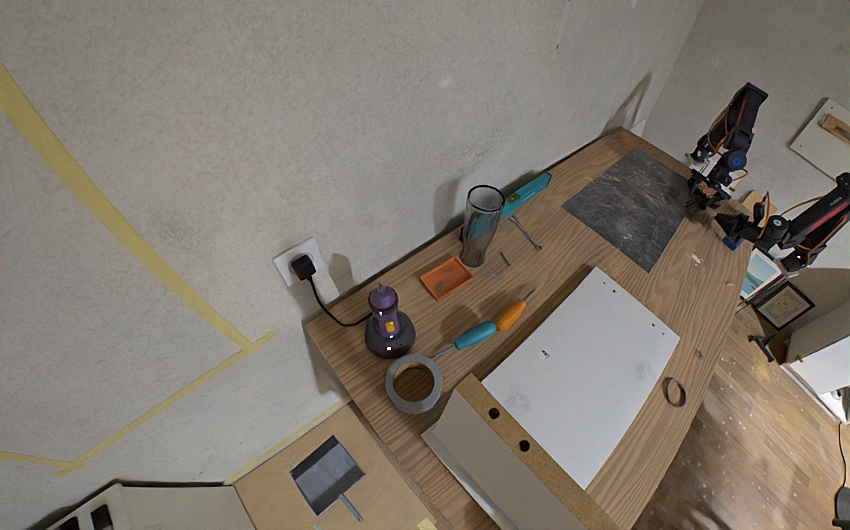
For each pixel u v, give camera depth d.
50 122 0.179
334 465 1.087
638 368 0.580
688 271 0.762
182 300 0.414
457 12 0.401
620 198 0.936
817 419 1.076
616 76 0.927
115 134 0.231
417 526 0.968
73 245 0.254
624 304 0.675
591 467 0.469
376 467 1.095
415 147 0.552
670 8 0.852
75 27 0.153
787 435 1.056
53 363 0.296
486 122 0.639
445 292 0.704
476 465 0.352
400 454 0.503
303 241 0.516
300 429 1.119
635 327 0.638
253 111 0.322
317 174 0.450
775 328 1.438
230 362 0.584
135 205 0.287
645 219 0.881
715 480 0.991
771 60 0.945
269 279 0.521
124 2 0.169
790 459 0.982
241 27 0.251
